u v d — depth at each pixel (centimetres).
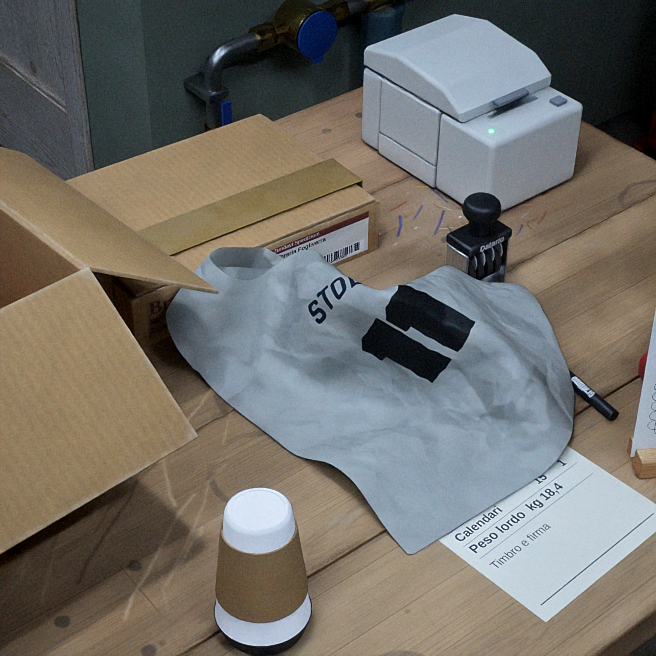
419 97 132.3
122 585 96.4
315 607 95.0
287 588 88.7
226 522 87.0
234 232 120.3
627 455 107.2
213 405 111.2
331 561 98.4
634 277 125.4
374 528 100.9
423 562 98.4
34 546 99.2
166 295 115.1
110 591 96.0
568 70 296.2
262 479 104.7
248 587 87.9
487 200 116.2
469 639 93.0
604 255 128.1
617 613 94.9
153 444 90.2
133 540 99.7
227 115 225.3
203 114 235.2
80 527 100.6
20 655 91.6
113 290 115.3
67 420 88.4
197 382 113.4
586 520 101.7
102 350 91.2
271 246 119.7
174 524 101.0
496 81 131.3
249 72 237.1
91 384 90.0
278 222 121.5
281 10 227.9
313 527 100.9
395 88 134.6
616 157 141.7
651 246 129.3
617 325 119.9
